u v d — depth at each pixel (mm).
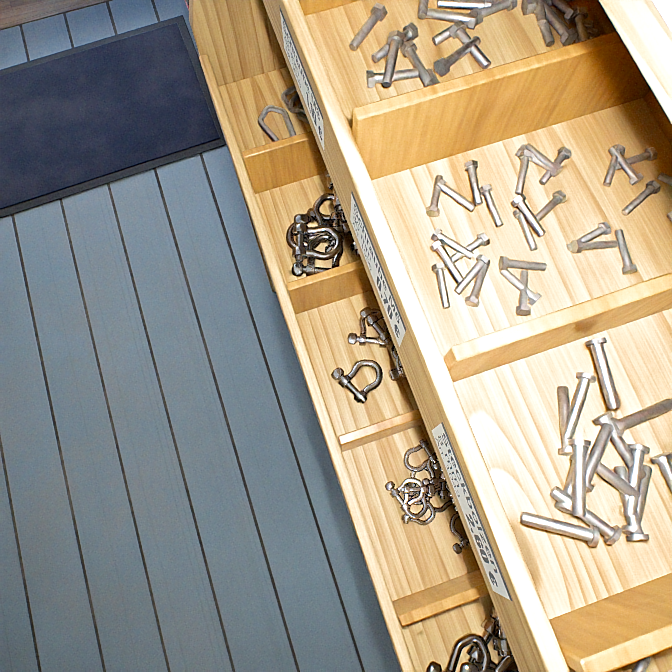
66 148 1694
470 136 453
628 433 410
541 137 478
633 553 387
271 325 1546
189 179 1672
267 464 1443
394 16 514
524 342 356
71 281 1585
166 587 1365
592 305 347
